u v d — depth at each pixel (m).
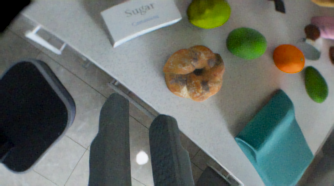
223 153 0.378
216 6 0.202
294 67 0.293
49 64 0.826
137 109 1.149
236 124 0.362
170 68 0.258
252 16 0.274
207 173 1.449
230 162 0.394
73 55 0.863
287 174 0.447
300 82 0.377
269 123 0.339
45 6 0.157
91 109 1.044
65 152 1.083
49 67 0.777
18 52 0.696
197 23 0.228
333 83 0.422
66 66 0.876
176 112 0.312
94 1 0.186
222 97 0.329
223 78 0.314
